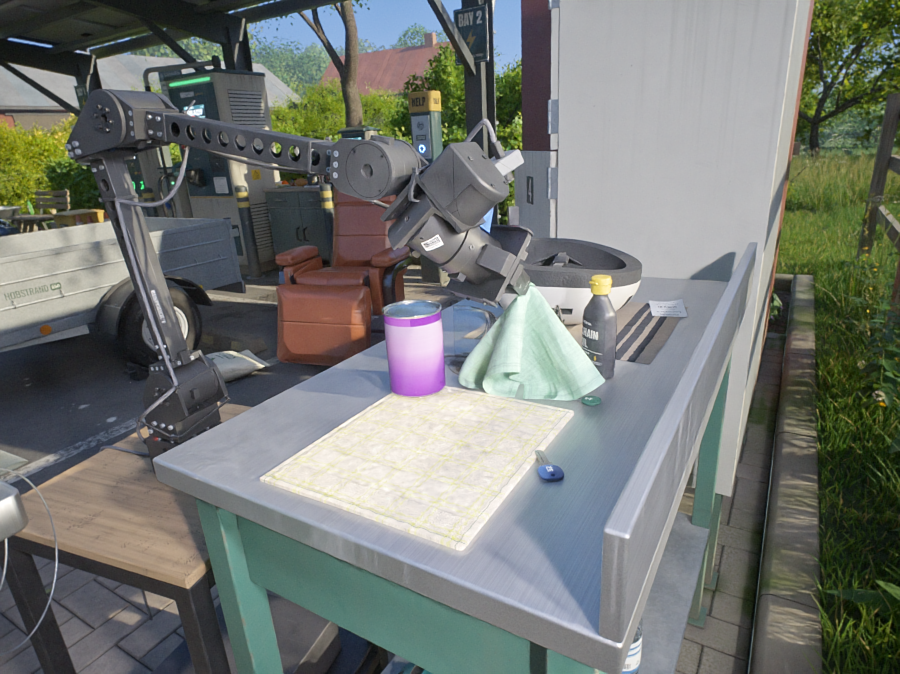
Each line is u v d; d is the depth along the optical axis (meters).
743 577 1.532
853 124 20.786
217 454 0.609
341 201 3.444
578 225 1.369
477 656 0.490
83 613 1.543
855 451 1.852
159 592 0.724
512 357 0.650
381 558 0.452
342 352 2.947
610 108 1.248
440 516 0.480
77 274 2.977
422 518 0.479
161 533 0.777
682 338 0.867
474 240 0.590
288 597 0.628
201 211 5.830
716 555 1.616
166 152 7.105
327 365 3.049
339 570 0.559
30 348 3.841
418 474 0.543
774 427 2.283
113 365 3.423
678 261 1.275
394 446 0.597
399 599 0.523
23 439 2.554
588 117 1.278
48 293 2.871
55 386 3.149
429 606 0.503
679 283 1.179
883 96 11.537
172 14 5.202
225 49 5.786
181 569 0.706
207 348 3.628
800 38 1.409
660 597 1.121
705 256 1.243
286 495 0.529
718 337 0.646
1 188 11.779
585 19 1.217
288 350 3.055
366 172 0.581
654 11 1.146
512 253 0.596
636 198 1.280
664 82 1.177
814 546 1.491
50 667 0.923
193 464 0.592
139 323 3.087
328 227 4.905
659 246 1.287
